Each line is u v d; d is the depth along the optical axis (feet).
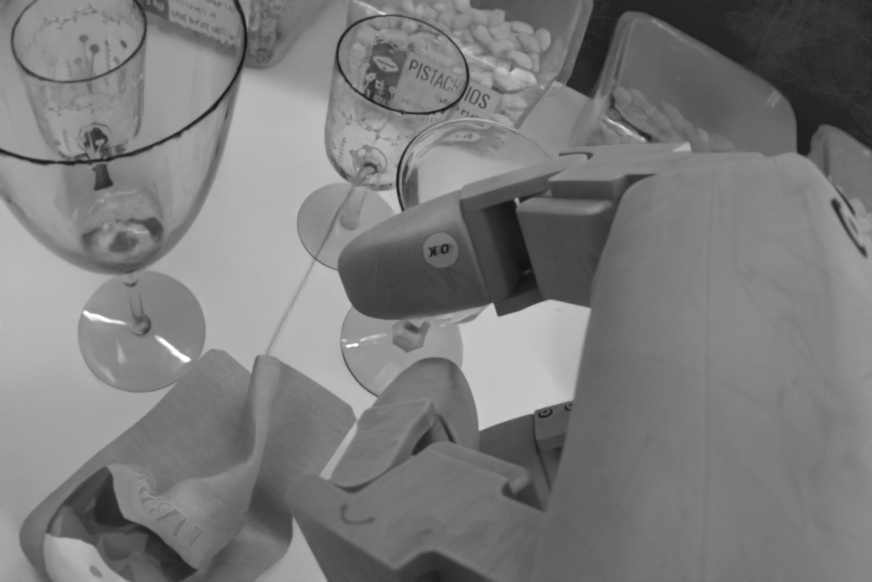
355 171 1.188
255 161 1.509
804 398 0.195
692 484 0.196
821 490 0.178
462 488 0.335
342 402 1.169
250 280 1.387
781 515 0.178
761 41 1.556
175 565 1.070
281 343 1.350
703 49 1.638
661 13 1.599
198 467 1.152
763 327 0.216
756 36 1.550
